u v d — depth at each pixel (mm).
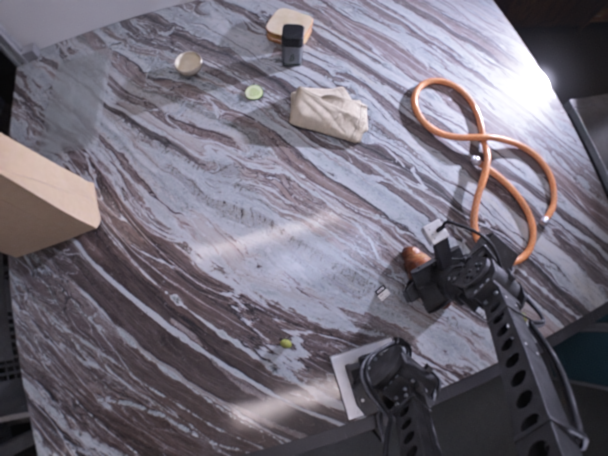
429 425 345
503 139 754
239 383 612
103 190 699
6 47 720
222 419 592
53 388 581
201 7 857
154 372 607
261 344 634
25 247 586
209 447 575
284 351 633
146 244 673
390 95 801
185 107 764
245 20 847
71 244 663
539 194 754
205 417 591
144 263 663
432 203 730
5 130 1475
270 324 645
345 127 745
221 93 778
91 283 645
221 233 688
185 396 599
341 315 657
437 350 646
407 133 774
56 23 752
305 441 591
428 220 719
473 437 1389
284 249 686
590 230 738
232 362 622
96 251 663
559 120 823
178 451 569
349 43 841
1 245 539
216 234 687
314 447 589
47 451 543
